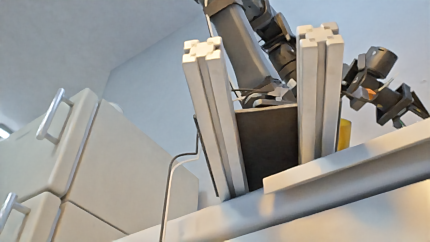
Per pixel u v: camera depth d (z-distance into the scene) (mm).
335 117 421
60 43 2842
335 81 384
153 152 1340
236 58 623
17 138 1269
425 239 359
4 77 3089
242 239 482
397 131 402
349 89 944
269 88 592
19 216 909
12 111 3370
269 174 566
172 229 560
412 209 383
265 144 517
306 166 444
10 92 3207
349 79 972
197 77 383
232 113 434
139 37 2794
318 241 421
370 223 399
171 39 2692
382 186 420
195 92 398
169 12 2642
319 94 406
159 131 2037
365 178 429
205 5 633
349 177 442
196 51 381
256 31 832
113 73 2951
